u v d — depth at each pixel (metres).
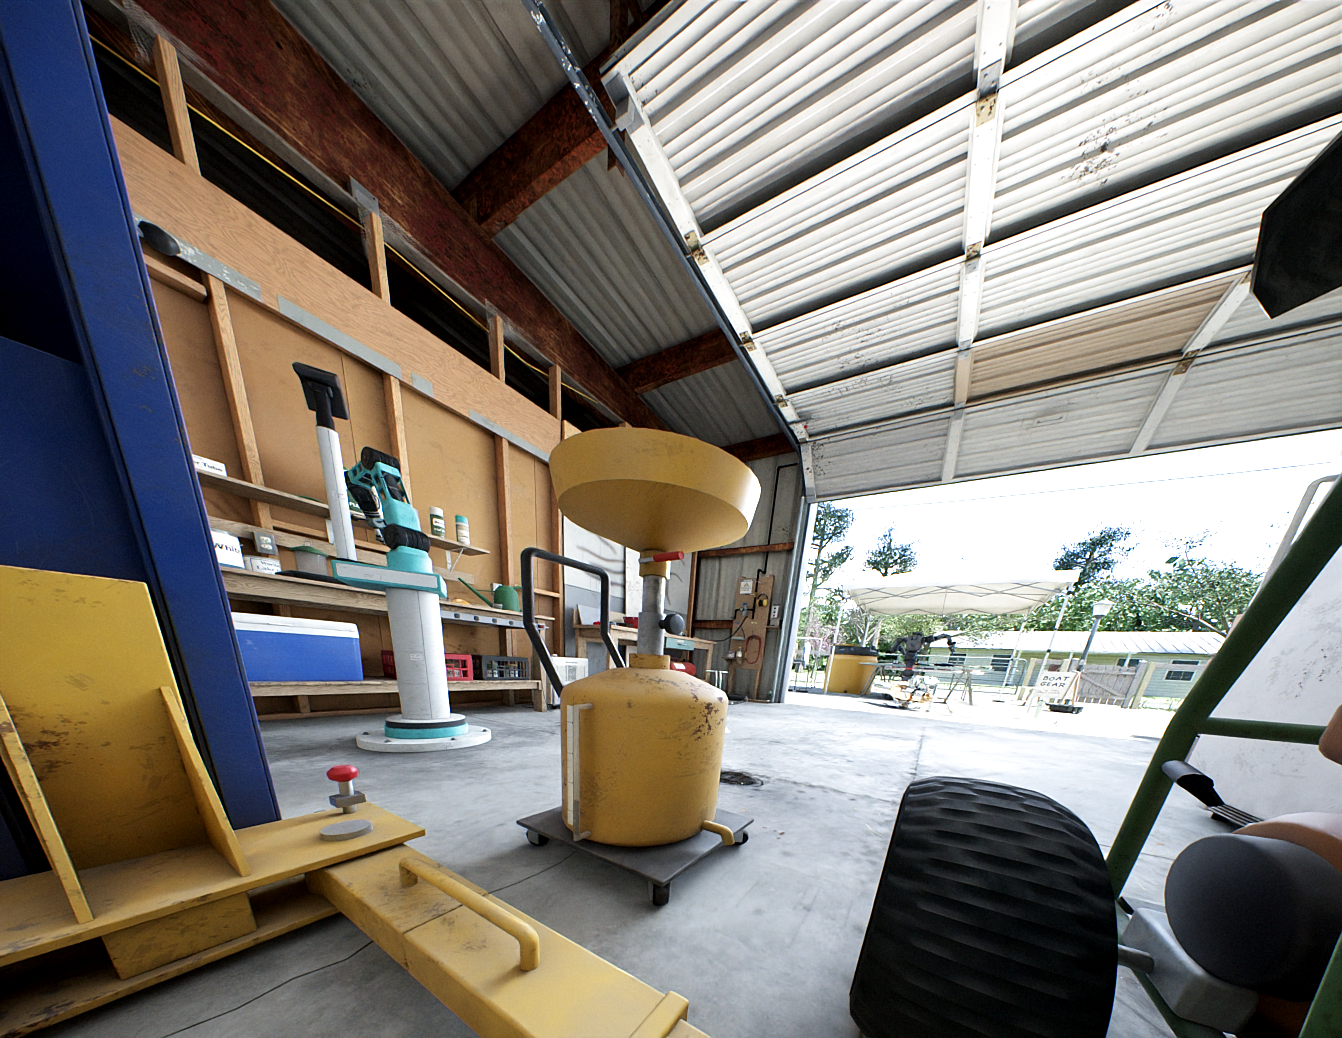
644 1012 0.357
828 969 0.547
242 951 0.515
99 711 0.466
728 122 1.505
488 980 0.381
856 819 1.112
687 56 1.356
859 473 3.608
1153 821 0.474
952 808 0.373
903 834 0.371
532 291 2.635
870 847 0.938
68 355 0.505
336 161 1.825
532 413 2.682
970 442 3.132
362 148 1.882
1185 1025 0.328
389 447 2.165
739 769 1.570
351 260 2.700
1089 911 0.283
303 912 0.547
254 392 1.736
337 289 1.809
